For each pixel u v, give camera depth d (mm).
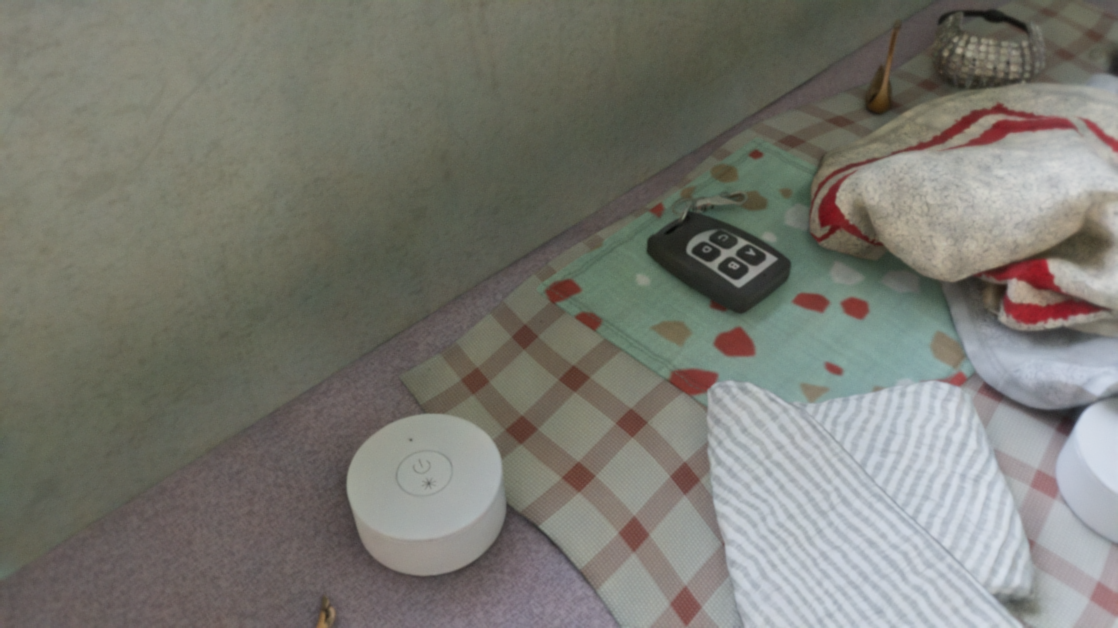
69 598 365
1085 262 445
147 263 415
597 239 507
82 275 397
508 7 481
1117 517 378
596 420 425
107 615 361
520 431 421
